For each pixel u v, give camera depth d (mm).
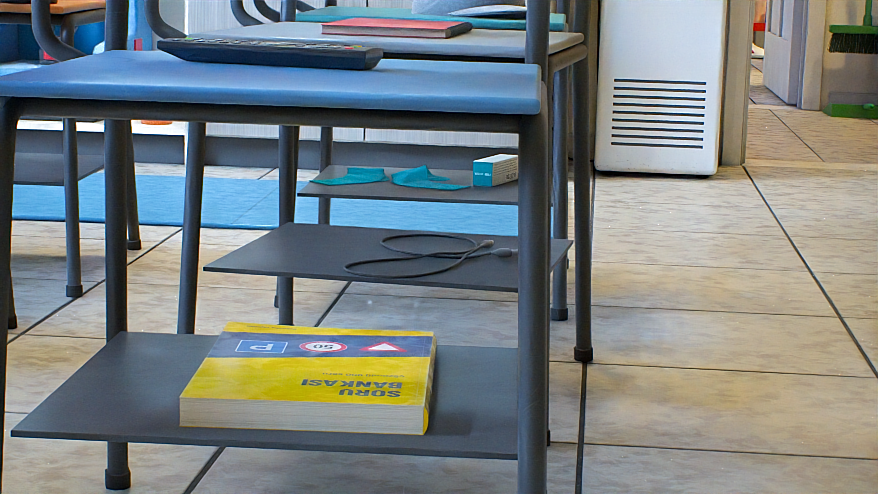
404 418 1379
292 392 1405
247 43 1487
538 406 1301
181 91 1256
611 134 4378
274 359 1514
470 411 1455
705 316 2727
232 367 1481
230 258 2124
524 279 1291
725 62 4676
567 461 1929
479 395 1508
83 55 1625
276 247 2210
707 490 1839
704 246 3383
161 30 2020
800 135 5563
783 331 2634
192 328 2050
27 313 2601
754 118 6101
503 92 1287
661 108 4356
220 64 1490
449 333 2551
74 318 2576
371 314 2667
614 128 4374
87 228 3376
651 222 3665
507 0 2693
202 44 1488
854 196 4162
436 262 2138
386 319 2634
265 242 2244
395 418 1379
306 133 4270
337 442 1352
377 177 2868
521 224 1288
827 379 2342
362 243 2259
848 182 4422
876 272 3156
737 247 3383
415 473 1868
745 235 3531
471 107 1246
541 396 1301
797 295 2918
